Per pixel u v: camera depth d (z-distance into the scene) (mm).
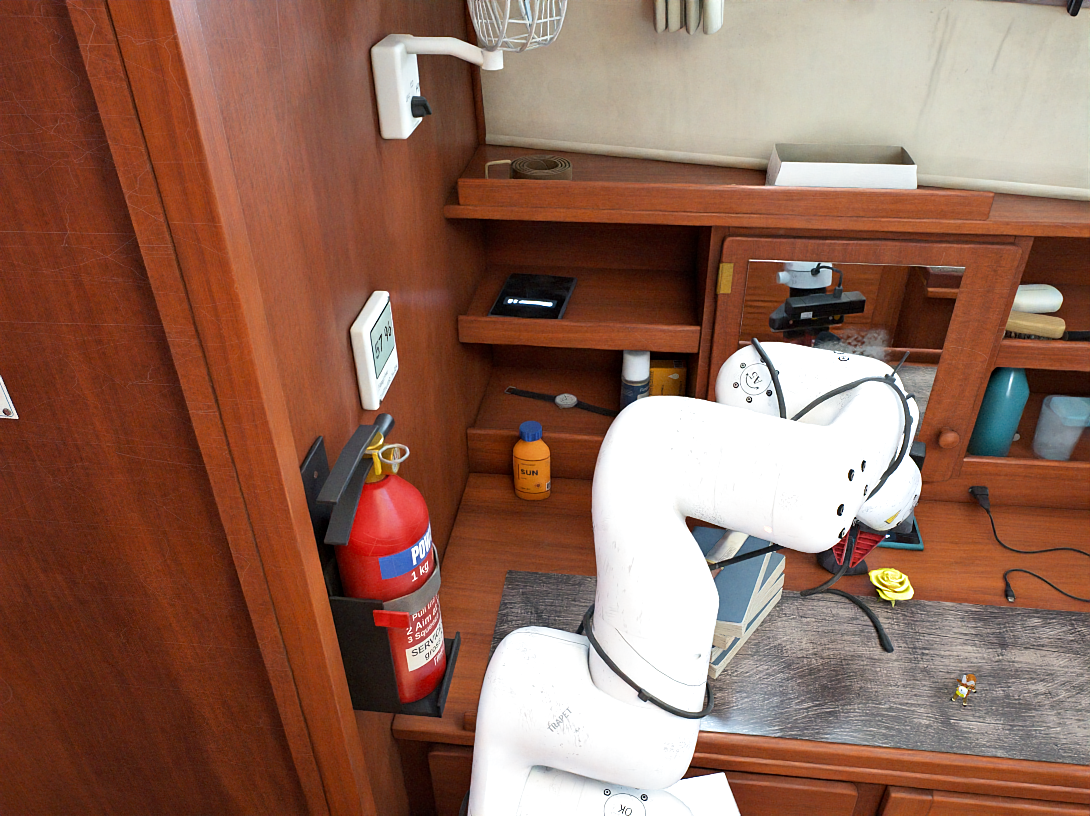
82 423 621
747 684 1085
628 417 613
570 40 1230
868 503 802
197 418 580
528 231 1479
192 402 573
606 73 1247
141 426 616
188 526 667
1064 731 1023
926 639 1141
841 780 1043
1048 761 991
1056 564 1253
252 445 590
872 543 1088
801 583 1230
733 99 1212
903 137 1172
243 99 588
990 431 1345
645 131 1289
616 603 572
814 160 1194
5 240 543
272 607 681
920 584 1225
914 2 1055
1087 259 1394
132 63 452
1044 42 1039
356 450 679
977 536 1305
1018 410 1319
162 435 618
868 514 814
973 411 1272
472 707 1064
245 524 631
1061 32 1026
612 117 1291
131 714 819
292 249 683
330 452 791
